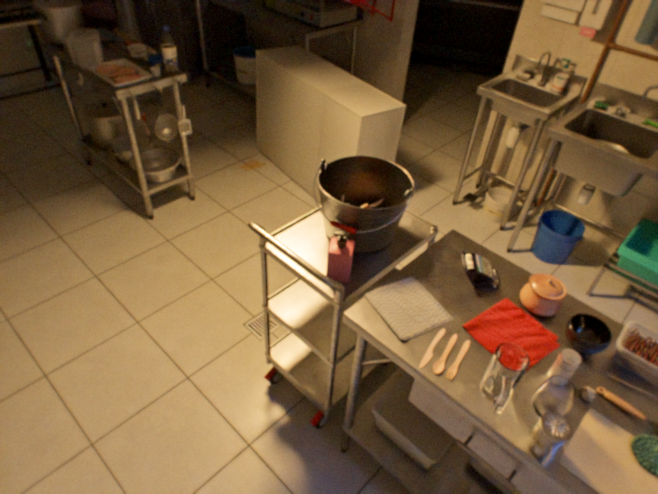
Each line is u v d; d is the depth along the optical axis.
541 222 2.904
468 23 5.319
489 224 3.259
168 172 2.953
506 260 1.653
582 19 2.583
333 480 1.904
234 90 4.594
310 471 1.924
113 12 6.100
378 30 3.655
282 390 2.191
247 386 2.194
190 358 2.286
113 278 2.642
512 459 1.191
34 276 2.613
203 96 4.448
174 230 2.983
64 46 2.694
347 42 3.918
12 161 3.429
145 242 2.881
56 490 1.807
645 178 2.814
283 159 3.495
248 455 1.956
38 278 2.604
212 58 4.590
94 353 2.270
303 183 3.382
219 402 2.124
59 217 3.000
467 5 4.853
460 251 1.672
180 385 2.174
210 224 3.052
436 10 5.327
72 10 2.724
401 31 3.519
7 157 3.463
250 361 2.297
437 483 1.709
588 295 2.794
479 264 1.538
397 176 1.734
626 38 2.573
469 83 5.141
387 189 1.784
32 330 2.345
